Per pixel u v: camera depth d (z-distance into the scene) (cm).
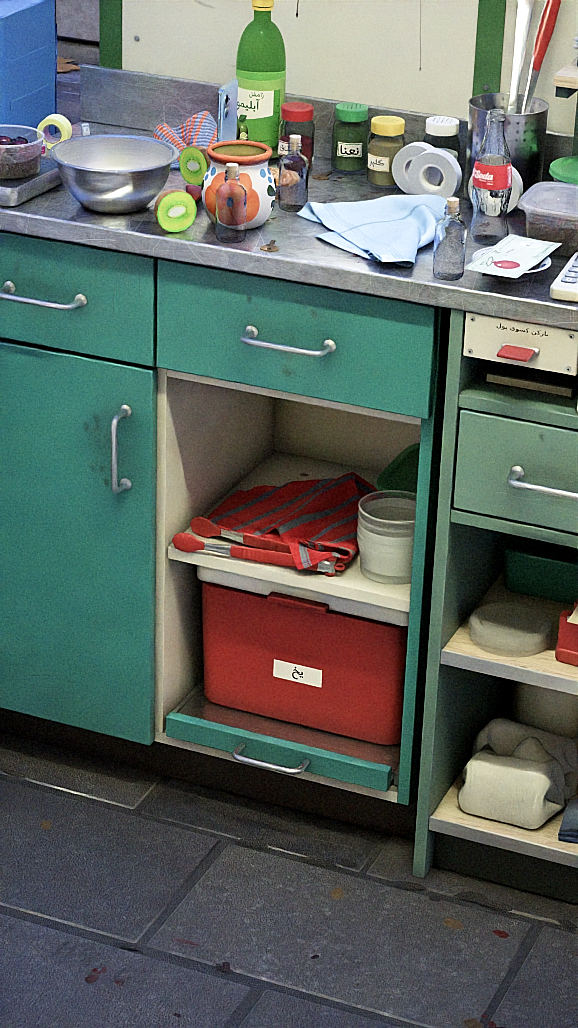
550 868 314.3
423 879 319.1
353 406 298.1
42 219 301.5
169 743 332.2
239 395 333.8
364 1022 289.9
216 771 337.2
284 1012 291.3
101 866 319.6
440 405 295.5
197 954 301.8
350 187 317.5
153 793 337.6
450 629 306.1
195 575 331.7
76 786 338.2
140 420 309.9
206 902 312.6
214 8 334.7
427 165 310.0
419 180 311.4
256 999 293.9
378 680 321.1
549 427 284.3
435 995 295.5
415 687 311.3
